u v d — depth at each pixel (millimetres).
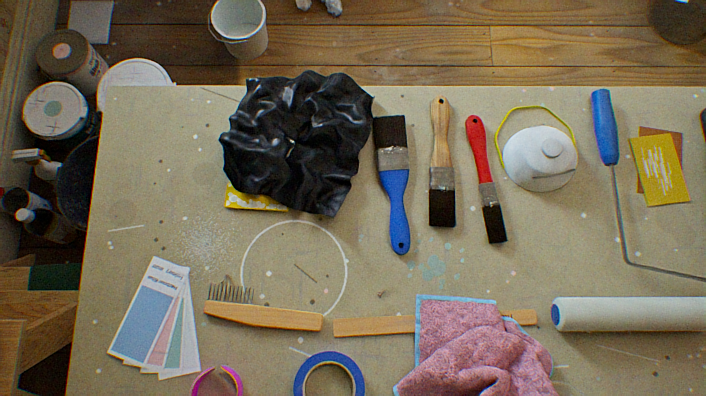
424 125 888
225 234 834
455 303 803
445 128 872
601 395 777
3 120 1559
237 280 816
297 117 872
